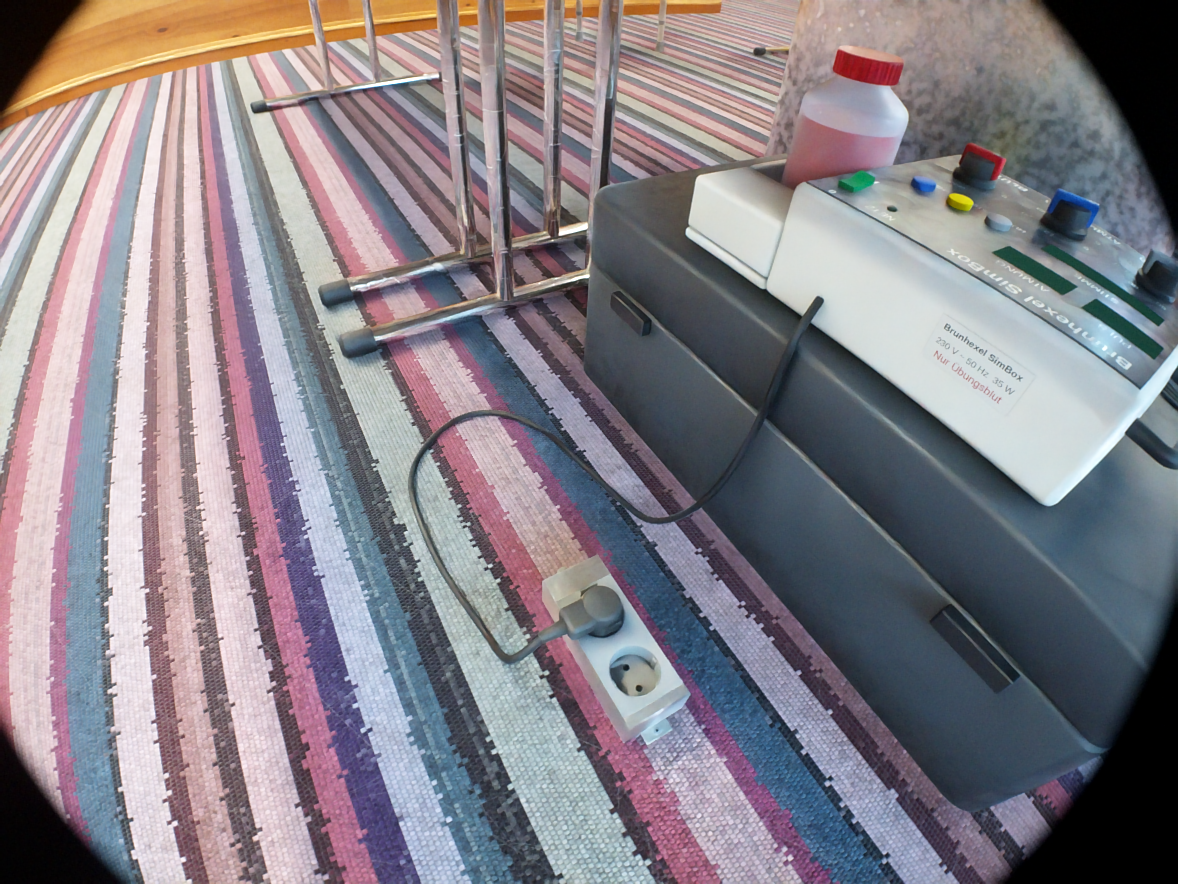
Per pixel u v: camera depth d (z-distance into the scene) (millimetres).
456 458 619
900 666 389
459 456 622
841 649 445
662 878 354
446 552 536
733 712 437
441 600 501
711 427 509
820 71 920
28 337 769
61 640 450
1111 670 240
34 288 869
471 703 439
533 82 1727
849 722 429
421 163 1220
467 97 1596
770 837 372
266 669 450
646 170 1213
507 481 598
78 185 1196
